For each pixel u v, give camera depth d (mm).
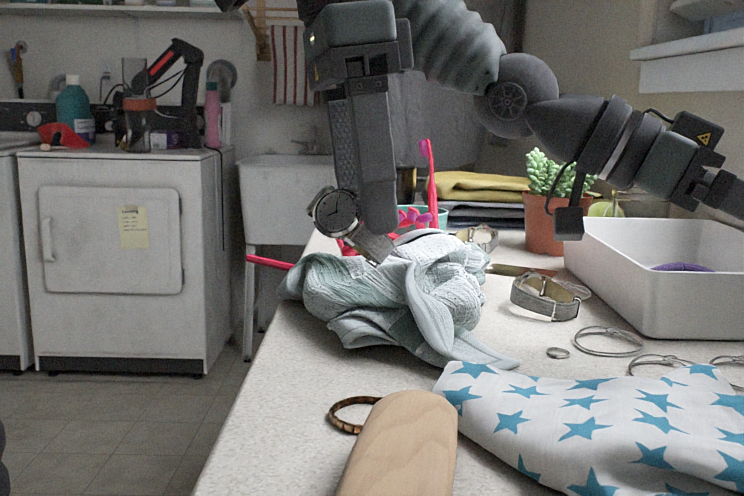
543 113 555
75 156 2566
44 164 2574
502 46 591
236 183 3390
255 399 512
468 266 776
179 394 2645
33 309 2692
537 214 1012
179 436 2318
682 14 1196
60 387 2684
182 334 2713
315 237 1117
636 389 454
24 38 3248
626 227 941
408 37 495
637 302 673
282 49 2986
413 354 610
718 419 429
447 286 659
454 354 591
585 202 999
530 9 2224
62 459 2156
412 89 2354
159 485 2024
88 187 2565
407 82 2352
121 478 2057
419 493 323
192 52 2659
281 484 400
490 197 1213
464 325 652
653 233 942
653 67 1201
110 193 2567
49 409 2495
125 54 3263
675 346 645
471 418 453
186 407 2535
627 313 704
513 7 2273
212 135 2915
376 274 660
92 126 2969
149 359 2752
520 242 1113
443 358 570
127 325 2706
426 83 2341
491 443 430
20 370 2810
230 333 3198
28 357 2782
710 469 367
